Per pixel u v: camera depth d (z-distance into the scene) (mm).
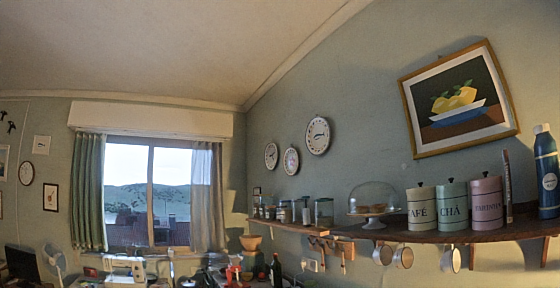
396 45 835
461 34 548
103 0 705
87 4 670
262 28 1254
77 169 1342
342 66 1158
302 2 1042
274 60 1628
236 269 1340
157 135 1942
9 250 613
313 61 1406
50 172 1244
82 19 753
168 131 1880
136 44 1176
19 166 992
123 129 1659
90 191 1357
